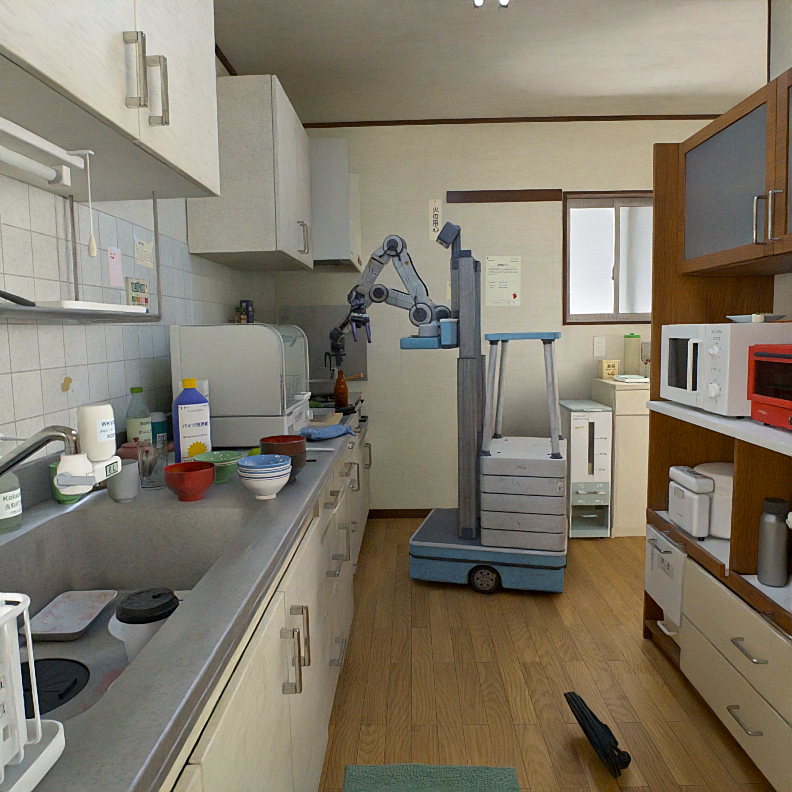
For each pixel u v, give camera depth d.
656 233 2.109
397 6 2.282
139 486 1.297
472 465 2.722
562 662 2.115
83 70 0.847
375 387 3.734
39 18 0.741
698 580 1.780
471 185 3.598
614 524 3.326
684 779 1.536
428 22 2.409
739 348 1.669
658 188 2.094
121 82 0.963
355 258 3.258
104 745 0.511
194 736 0.689
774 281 2.130
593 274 3.768
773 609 1.401
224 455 1.490
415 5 2.277
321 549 1.584
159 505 1.248
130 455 1.490
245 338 1.799
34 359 1.301
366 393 3.739
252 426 1.825
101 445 0.912
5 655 0.461
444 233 2.742
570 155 3.564
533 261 3.632
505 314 3.668
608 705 1.861
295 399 1.975
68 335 1.436
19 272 1.253
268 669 0.973
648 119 3.516
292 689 1.070
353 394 3.518
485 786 1.523
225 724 0.746
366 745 1.706
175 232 2.130
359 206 3.613
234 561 0.934
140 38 0.965
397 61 2.763
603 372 3.569
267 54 2.660
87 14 0.856
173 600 0.927
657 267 2.121
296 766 1.177
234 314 2.832
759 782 1.512
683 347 2.105
